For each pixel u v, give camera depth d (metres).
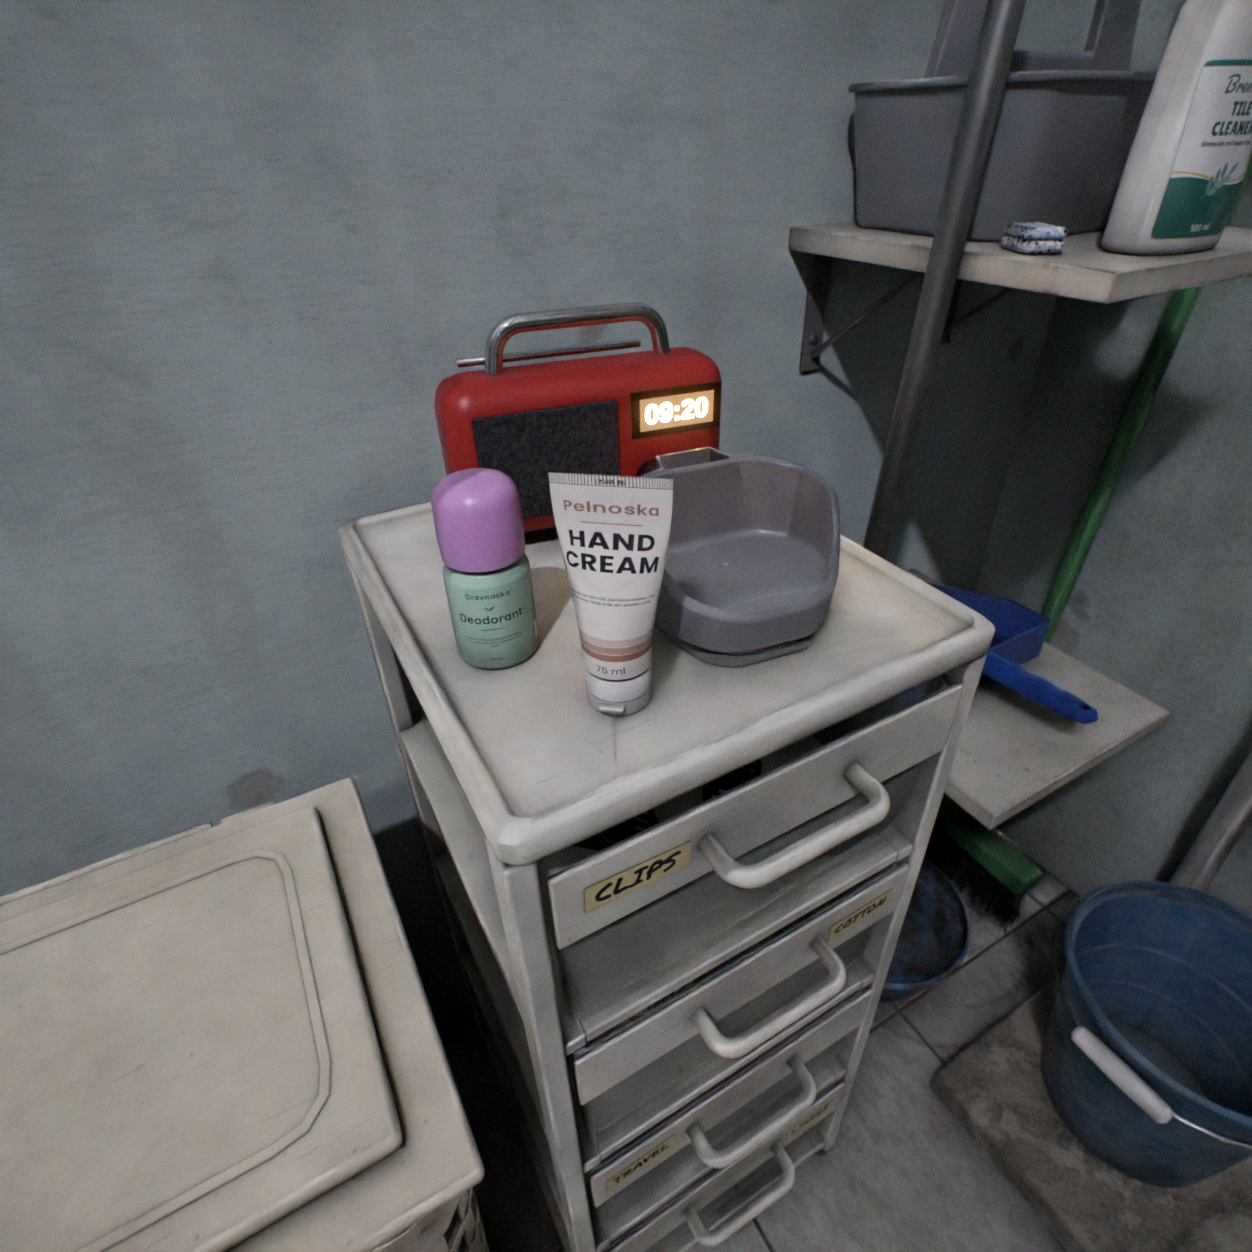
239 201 0.447
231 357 0.484
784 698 0.385
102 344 0.447
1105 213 0.569
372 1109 0.381
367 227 0.487
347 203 0.475
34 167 0.396
